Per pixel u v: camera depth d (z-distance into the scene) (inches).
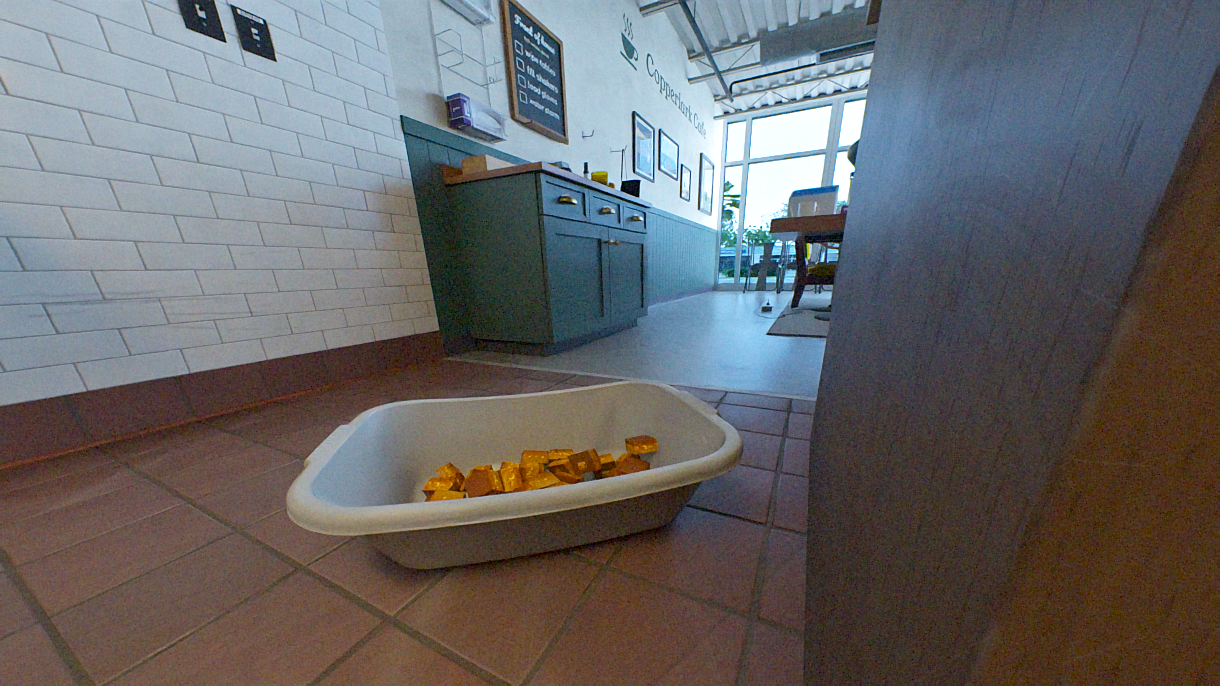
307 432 34.02
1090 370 2.10
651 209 129.92
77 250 30.31
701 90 161.96
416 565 16.85
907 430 5.24
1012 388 2.83
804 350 62.37
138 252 33.08
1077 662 2.50
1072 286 2.34
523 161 72.67
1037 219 2.82
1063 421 2.25
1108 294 2.05
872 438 7.38
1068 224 2.46
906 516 4.77
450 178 57.56
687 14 104.59
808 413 35.74
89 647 14.45
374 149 49.04
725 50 138.16
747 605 15.60
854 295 13.84
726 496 23.07
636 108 111.64
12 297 28.10
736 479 24.89
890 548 5.23
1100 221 2.18
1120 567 2.25
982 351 3.39
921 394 4.87
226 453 30.29
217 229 37.20
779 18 124.48
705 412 21.59
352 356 49.89
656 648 13.92
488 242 58.77
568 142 83.74
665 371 51.52
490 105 64.33
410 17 50.96
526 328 60.79
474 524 15.69
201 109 35.25
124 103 31.41
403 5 49.97
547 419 27.41
